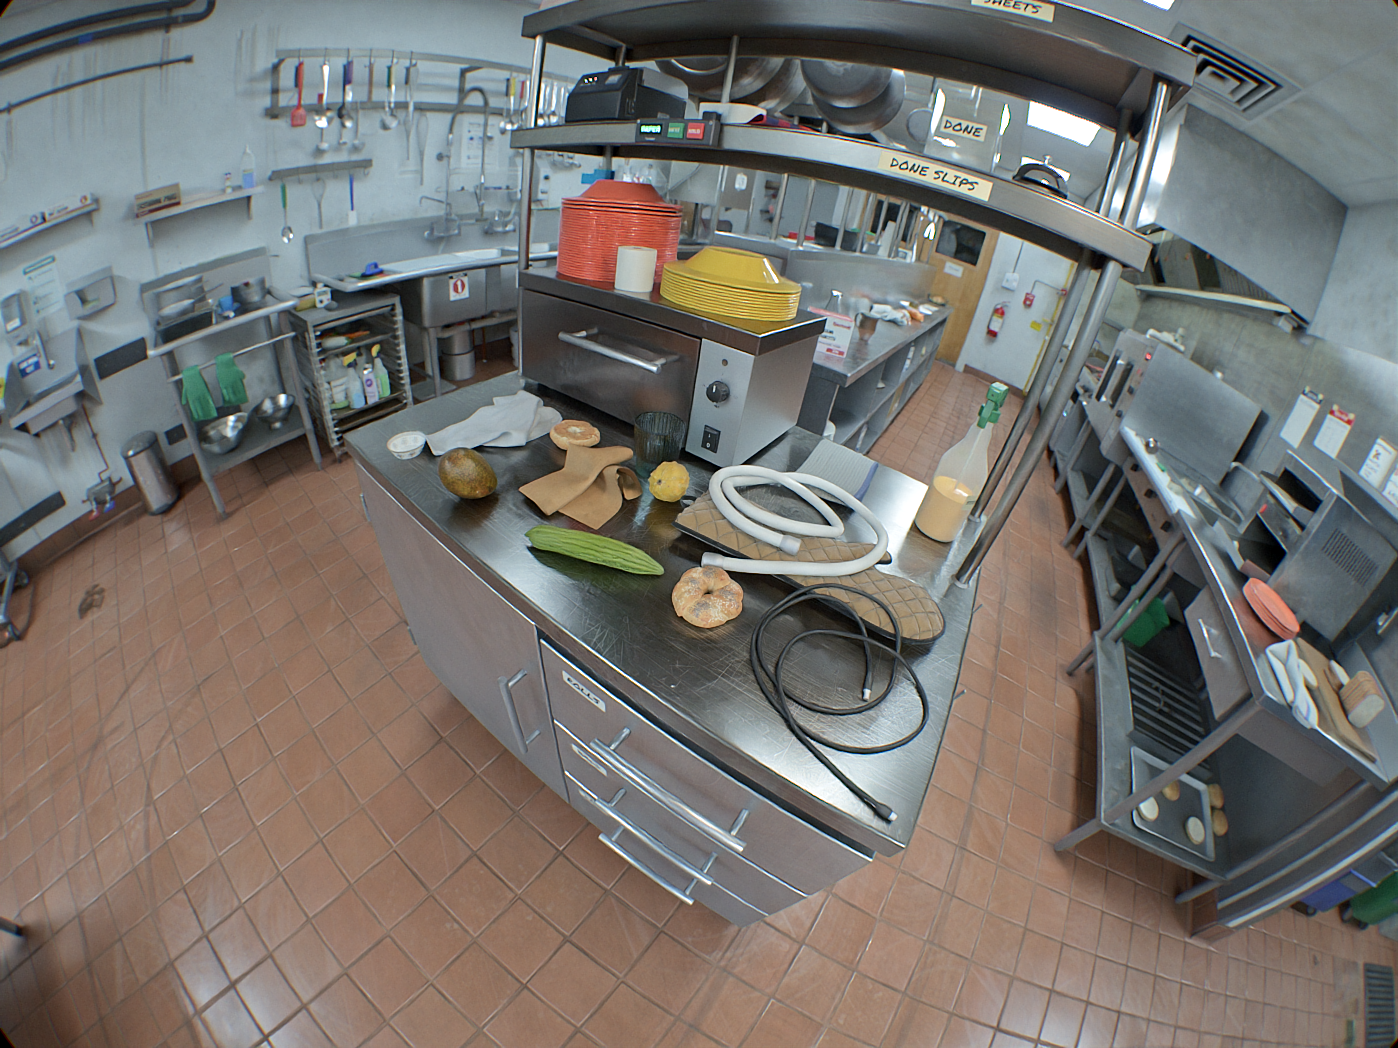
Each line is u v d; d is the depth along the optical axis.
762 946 0.902
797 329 0.787
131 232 0.987
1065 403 0.503
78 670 0.813
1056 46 0.339
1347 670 0.597
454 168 2.332
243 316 1.349
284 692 1.151
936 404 4.280
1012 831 1.169
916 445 3.365
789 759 0.443
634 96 0.694
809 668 0.539
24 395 0.732
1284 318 1.221
